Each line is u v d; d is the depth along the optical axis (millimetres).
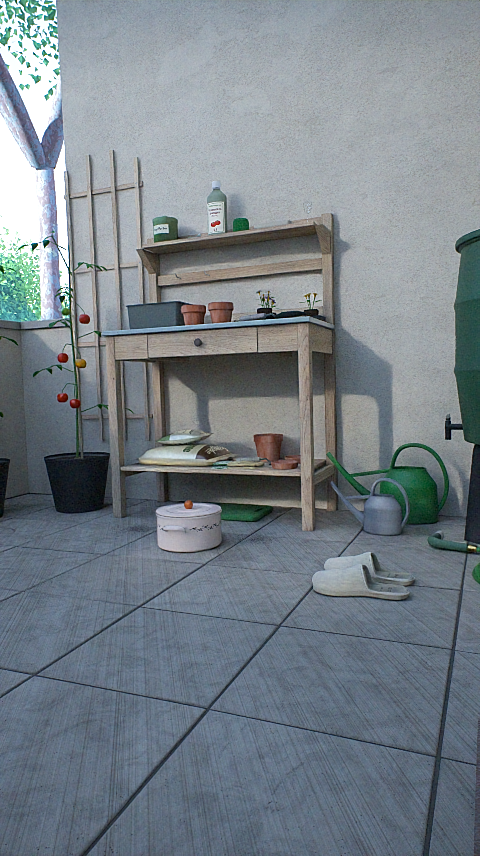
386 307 2674
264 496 2965
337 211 2728
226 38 2873
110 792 894
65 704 1146
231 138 2899
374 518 2341
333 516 2683
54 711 1123
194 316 2628
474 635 1403
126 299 3189
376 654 1316
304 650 1345
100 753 989
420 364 2635
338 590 1669
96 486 2945
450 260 2559
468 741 997
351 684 1188
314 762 950
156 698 1162
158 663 1301
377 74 2622
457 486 2613
